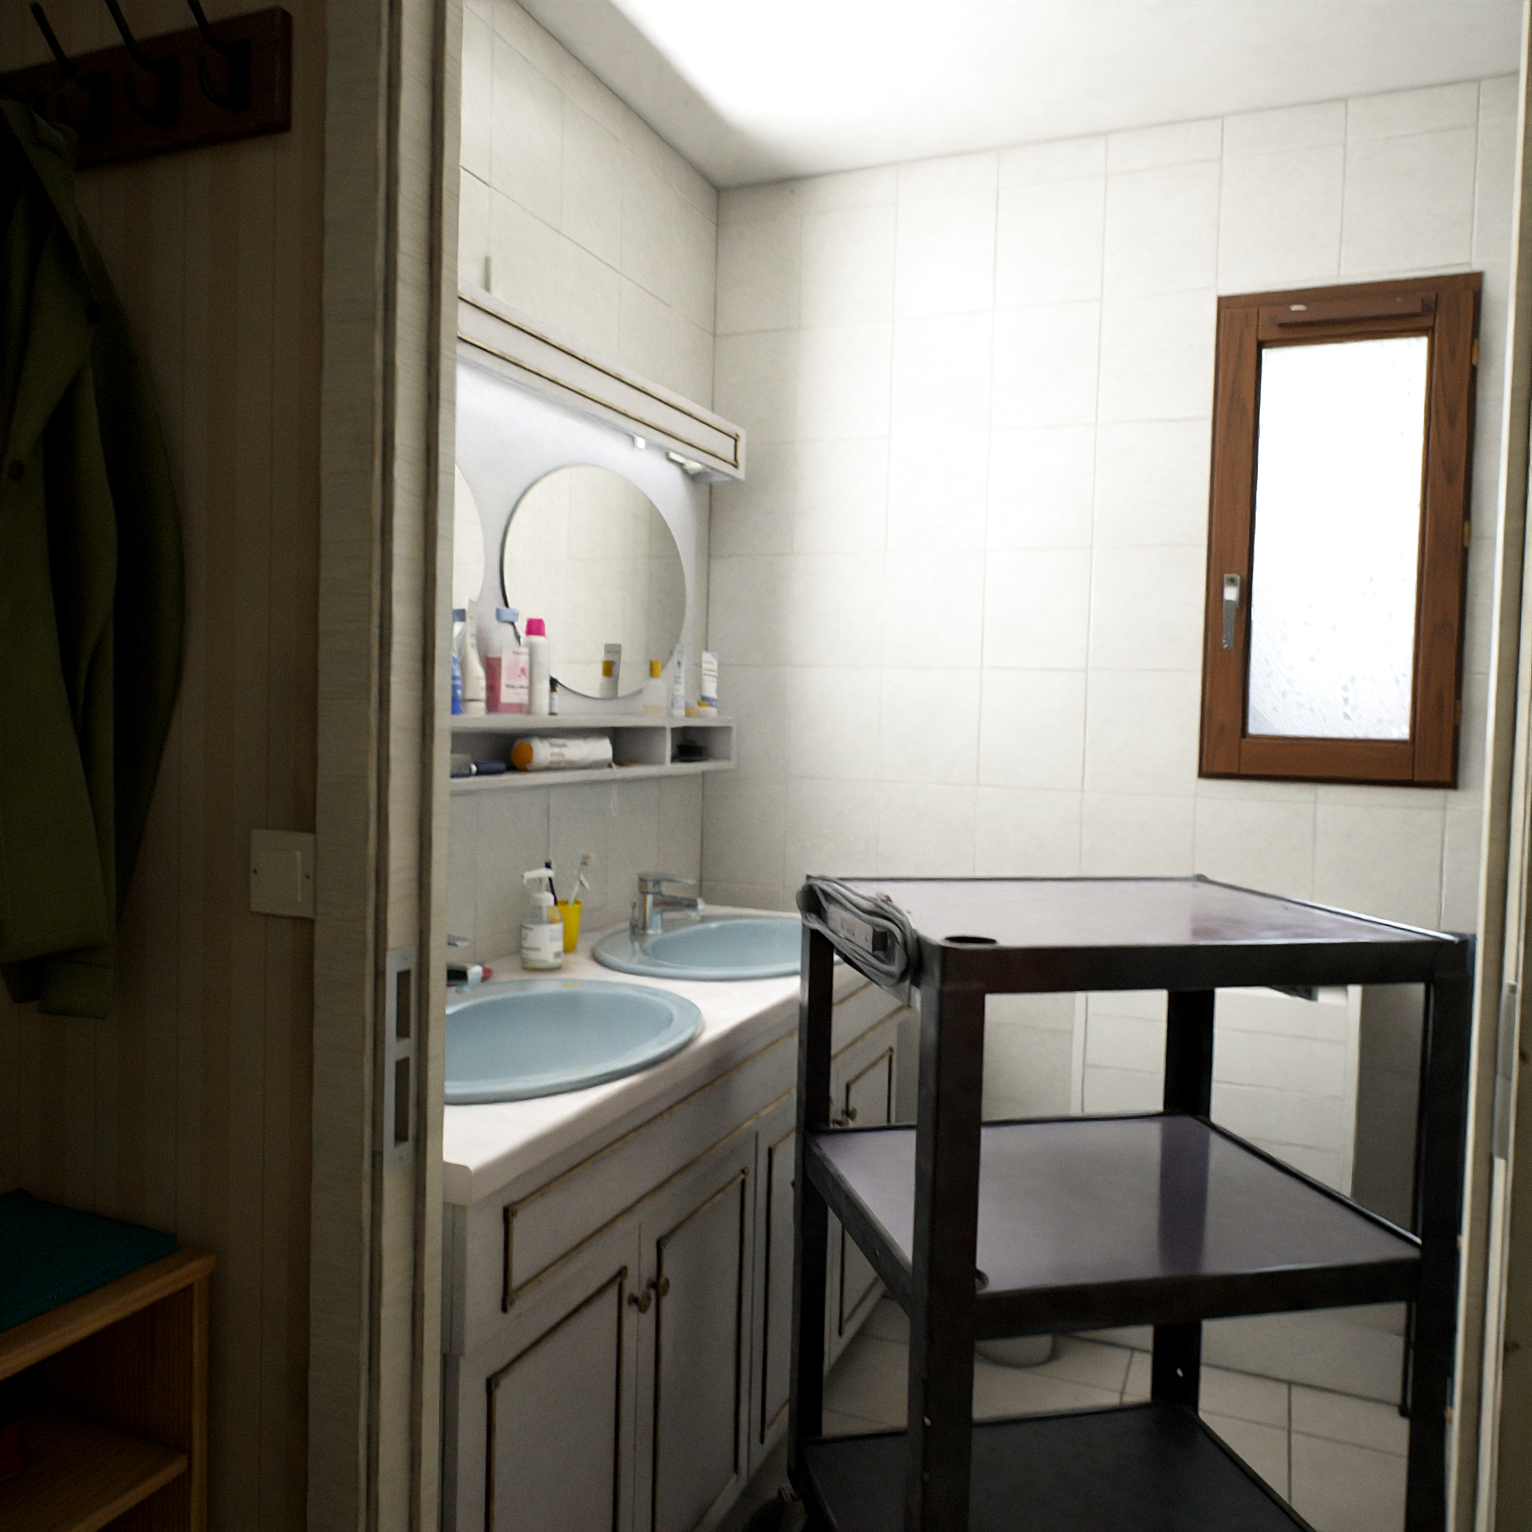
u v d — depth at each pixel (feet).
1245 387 8.062
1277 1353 8.233
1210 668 8.186
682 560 9.094
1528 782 2.407
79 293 3.572
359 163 3.476
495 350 6.244
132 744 3.847
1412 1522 4.937
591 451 7.865
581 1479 4.871
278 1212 3.735
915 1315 4.544
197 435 3.778
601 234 7.992
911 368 9.000
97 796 3.624
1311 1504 6.929
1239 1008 7.939
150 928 3.904
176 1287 3.633
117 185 3.876
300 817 3.664
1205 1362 8.405
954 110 8.186
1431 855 7.813
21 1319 3.310
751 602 9.522
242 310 3.698
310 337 3.605
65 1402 3.950
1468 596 7.699
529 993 6.194
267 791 3.709
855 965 5.886
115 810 3.855
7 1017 4.161
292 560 3.651
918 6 6.990
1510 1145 2.382
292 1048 3.698
